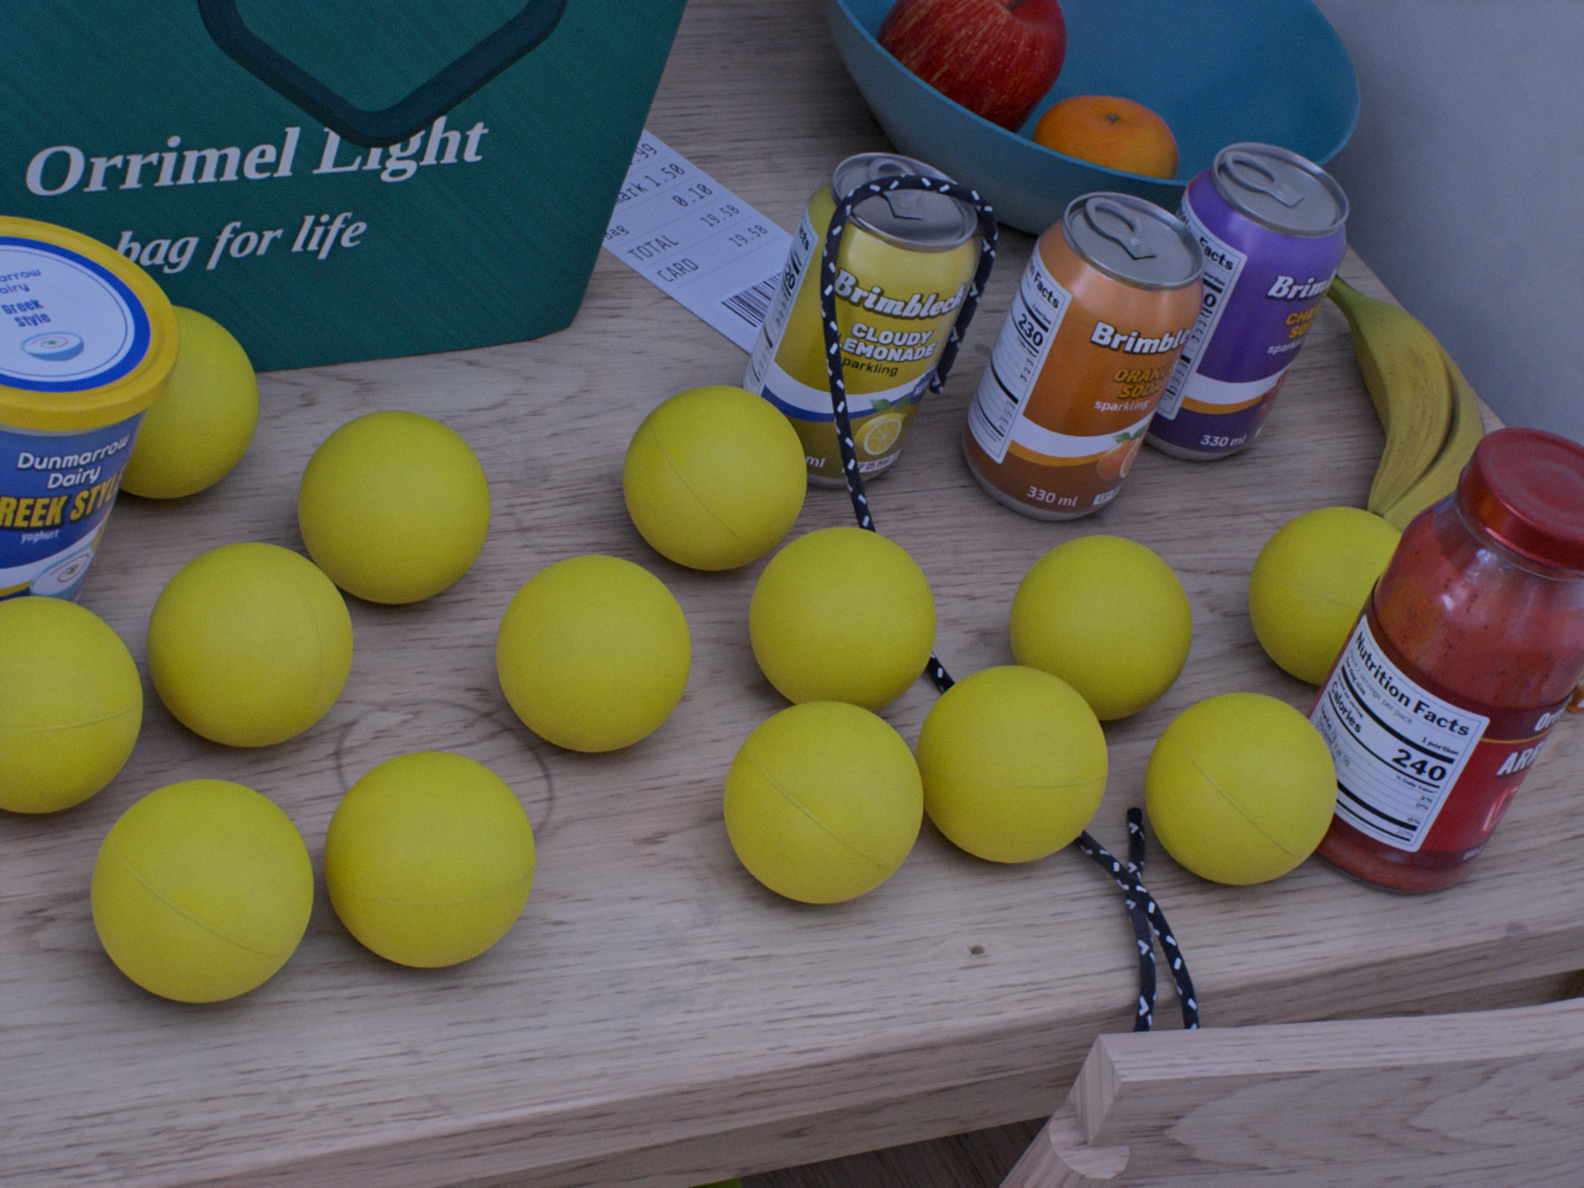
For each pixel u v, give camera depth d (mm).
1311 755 1364
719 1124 1271
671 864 1319
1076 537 1525
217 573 1267
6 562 1268
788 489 1411
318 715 1282
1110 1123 1171
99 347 1252
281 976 1229
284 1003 1221
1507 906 1434
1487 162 1717
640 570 1328
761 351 1483
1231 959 1367
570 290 1512
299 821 1282
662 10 1432
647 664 1310
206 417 1343
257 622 1258
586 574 1316
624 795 1338
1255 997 1372
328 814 1289
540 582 1321
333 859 1222
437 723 1337
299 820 1283
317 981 1232
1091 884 1375
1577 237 1675
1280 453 1610
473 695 1353
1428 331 1642
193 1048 1196
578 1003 1258
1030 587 1417
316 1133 1186
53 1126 1158
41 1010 1190
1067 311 1466
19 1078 1168
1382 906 1413
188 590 1267
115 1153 1157
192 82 1338
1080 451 1497
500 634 1327
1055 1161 1172
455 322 1485
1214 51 1760
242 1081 1192
